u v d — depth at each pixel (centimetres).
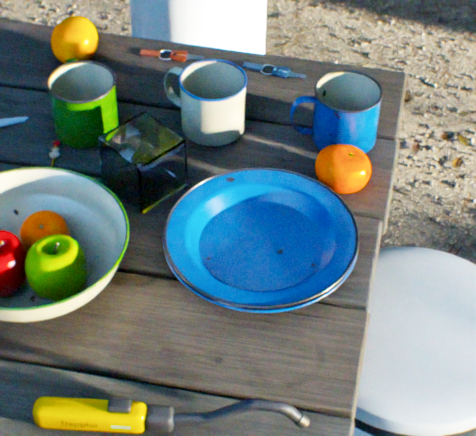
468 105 276.1
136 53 163.7
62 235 128.3
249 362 124.2
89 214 135.6
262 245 135.4
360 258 135.6
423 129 269.4
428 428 138.3
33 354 124.4
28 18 298.6
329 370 123.6
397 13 303.3
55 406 115.9
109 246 132.4
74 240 128.0
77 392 120.9
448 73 285.1
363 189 144.2
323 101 150.7
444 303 150.3
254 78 160.1
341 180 140.5
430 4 306.6
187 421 116.1
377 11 303.8
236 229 137.2
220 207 139.3
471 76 283.9
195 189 139.4
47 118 153.0
